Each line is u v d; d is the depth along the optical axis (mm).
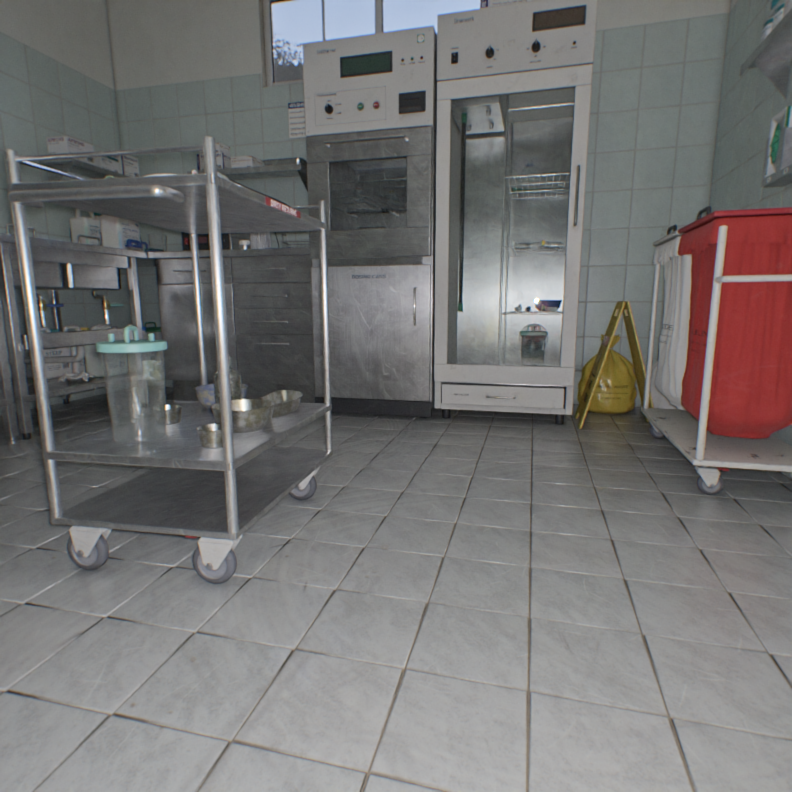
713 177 2762
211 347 3065
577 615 1033
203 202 1113
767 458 1629
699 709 799
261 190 3437
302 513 1535
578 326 3083
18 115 2935
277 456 1588
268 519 1494
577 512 1536
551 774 689
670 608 1058
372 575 1185
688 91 2755
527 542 1345
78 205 1150
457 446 2242
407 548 1314
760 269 1530
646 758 714
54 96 3144
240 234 3180
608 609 1054
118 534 1404
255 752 724
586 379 2881
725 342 1599
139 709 802
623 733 754
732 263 1546
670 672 877
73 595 1114
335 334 2760
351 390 2790
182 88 3456
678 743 743
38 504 1618
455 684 849
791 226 1468
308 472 1450
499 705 805
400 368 2701
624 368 2805
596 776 687
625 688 840
